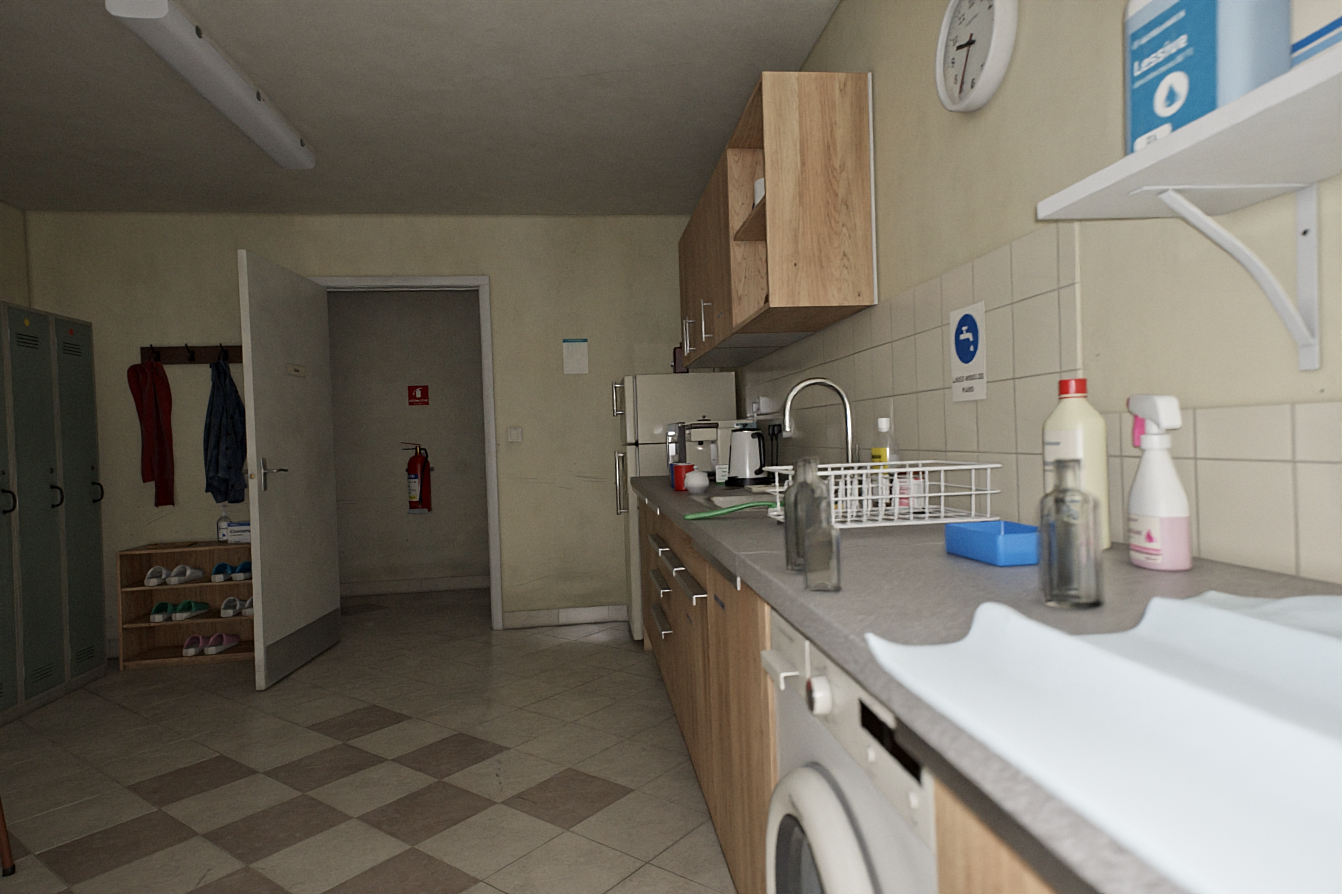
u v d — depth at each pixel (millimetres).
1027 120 1514
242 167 3787
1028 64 1507
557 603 4720
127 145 3498
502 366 4672
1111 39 1283
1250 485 1040
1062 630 753
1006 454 1610
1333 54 649
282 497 3903
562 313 4711
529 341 4689
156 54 2548
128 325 4431
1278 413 996
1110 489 1304
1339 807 379
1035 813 457
